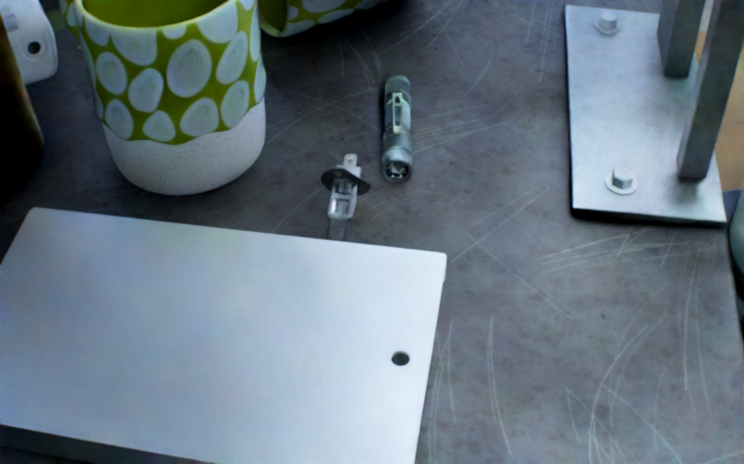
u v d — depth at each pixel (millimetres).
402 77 541
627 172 486
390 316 419
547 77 561
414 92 552
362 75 563
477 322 439
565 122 533
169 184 489
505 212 486
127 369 401
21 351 408
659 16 594
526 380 417
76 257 445
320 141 524
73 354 407
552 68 567
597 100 537
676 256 464
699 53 2023
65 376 399
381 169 509
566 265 462
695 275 456
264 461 371
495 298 449
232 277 436
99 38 431
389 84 538
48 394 393
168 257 444
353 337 412
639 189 488
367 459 372
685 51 537
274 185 502
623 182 482
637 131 518
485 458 391
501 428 401
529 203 490
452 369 422
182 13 509
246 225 483
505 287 453
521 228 479
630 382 415
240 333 414
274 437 379
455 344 431
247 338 412
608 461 389
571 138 515
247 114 483
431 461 391
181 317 420
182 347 409
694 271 458
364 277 435
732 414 402
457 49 580
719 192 486
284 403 390
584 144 511
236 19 441
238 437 379
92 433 380
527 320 440
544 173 505
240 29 447
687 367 419
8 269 440
